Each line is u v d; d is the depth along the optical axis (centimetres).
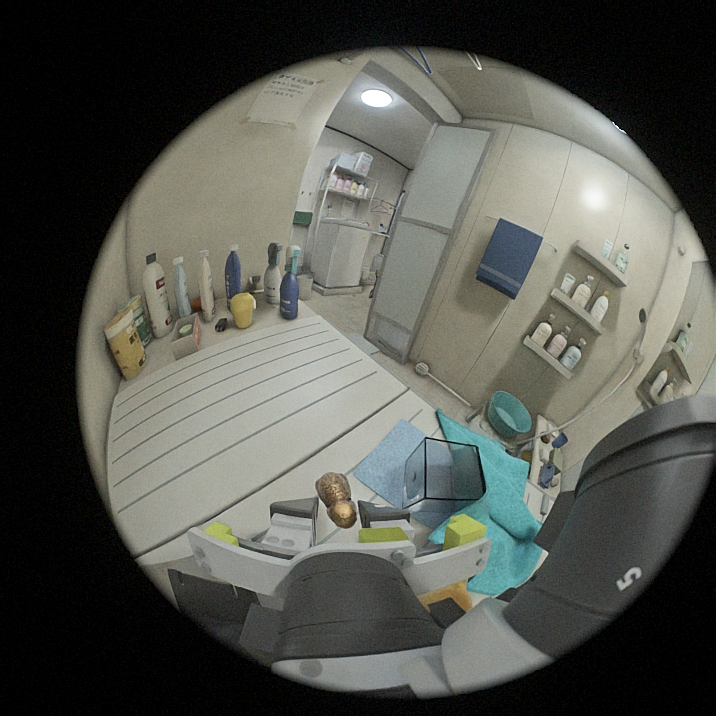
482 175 61.8
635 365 40.3
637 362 38.3
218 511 10.4
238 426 19.9
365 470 22.8
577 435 69.0
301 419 25.5
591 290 56.1
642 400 29.8
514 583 10.6
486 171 58.8
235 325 37.5
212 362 25.1
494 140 37.7
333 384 33.2
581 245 44.8
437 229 85.8
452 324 117.8
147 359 15.1
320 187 139.5
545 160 32.7
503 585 11.0
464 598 6.5
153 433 9.3
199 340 27.6
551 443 78.6
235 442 18.1
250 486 15.1
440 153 56.5
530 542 15.3
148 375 13.2
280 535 5.3
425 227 88.8
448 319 118.3
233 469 15.3
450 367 130.3
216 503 10.8
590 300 58.5
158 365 17.1
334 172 121.4
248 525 11.3
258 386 26.5
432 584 5.2
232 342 31.1
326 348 40.5
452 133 43.5
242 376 26.4
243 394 24.0
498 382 111.1
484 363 113.3
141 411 8.8
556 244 59.2
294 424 24.4
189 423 15.3
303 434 23.8
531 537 15.6
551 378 87.4
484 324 104.5
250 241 42.3
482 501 15.9
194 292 34.1
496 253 77.7
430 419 34.1
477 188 68.7
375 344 147.0
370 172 161.8
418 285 109.1
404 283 113.0
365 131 85.9
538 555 12.5
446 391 135.0
